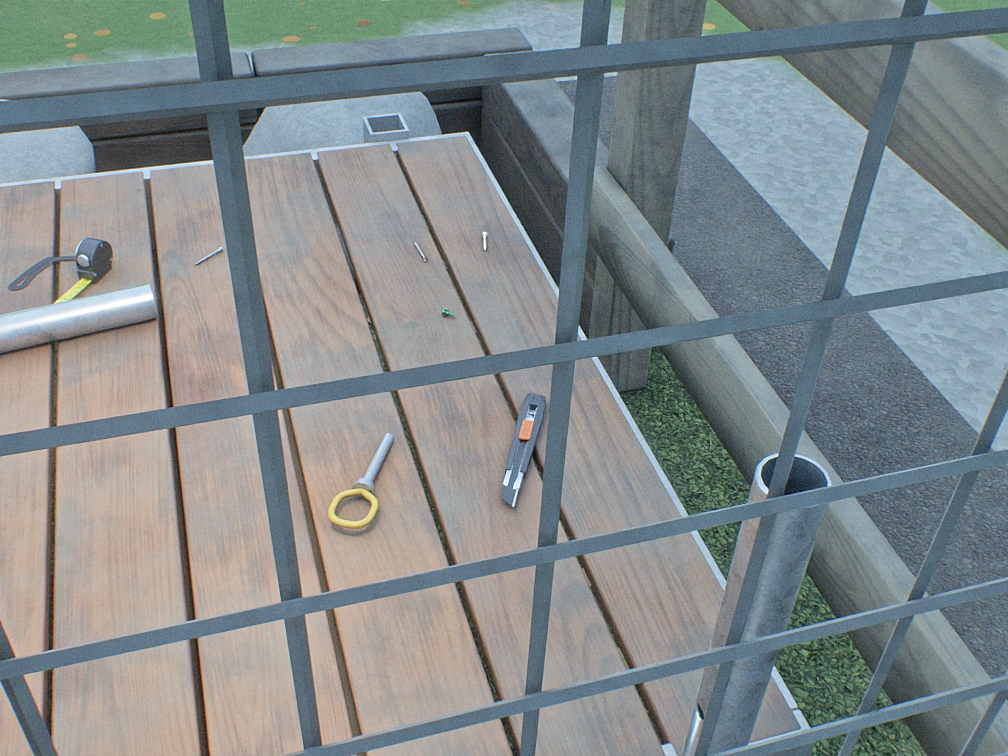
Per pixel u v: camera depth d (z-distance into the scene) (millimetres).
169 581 1115
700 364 1600
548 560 206
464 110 2858
